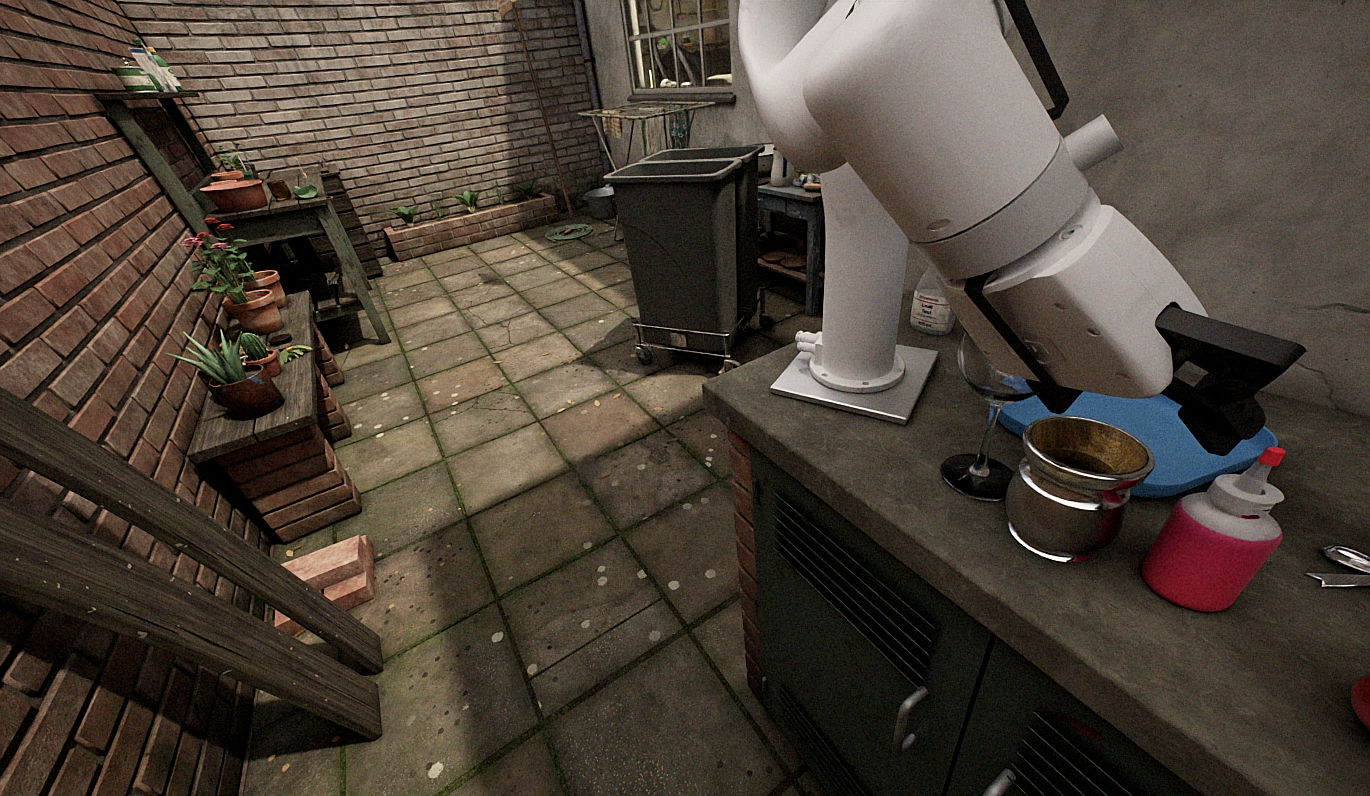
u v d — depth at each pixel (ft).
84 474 3.071
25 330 3.986
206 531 3.606
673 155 8.137
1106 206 0.861
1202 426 0.977
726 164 6.918
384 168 14.791
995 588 1.480
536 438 7.142
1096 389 1.002
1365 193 1.748
